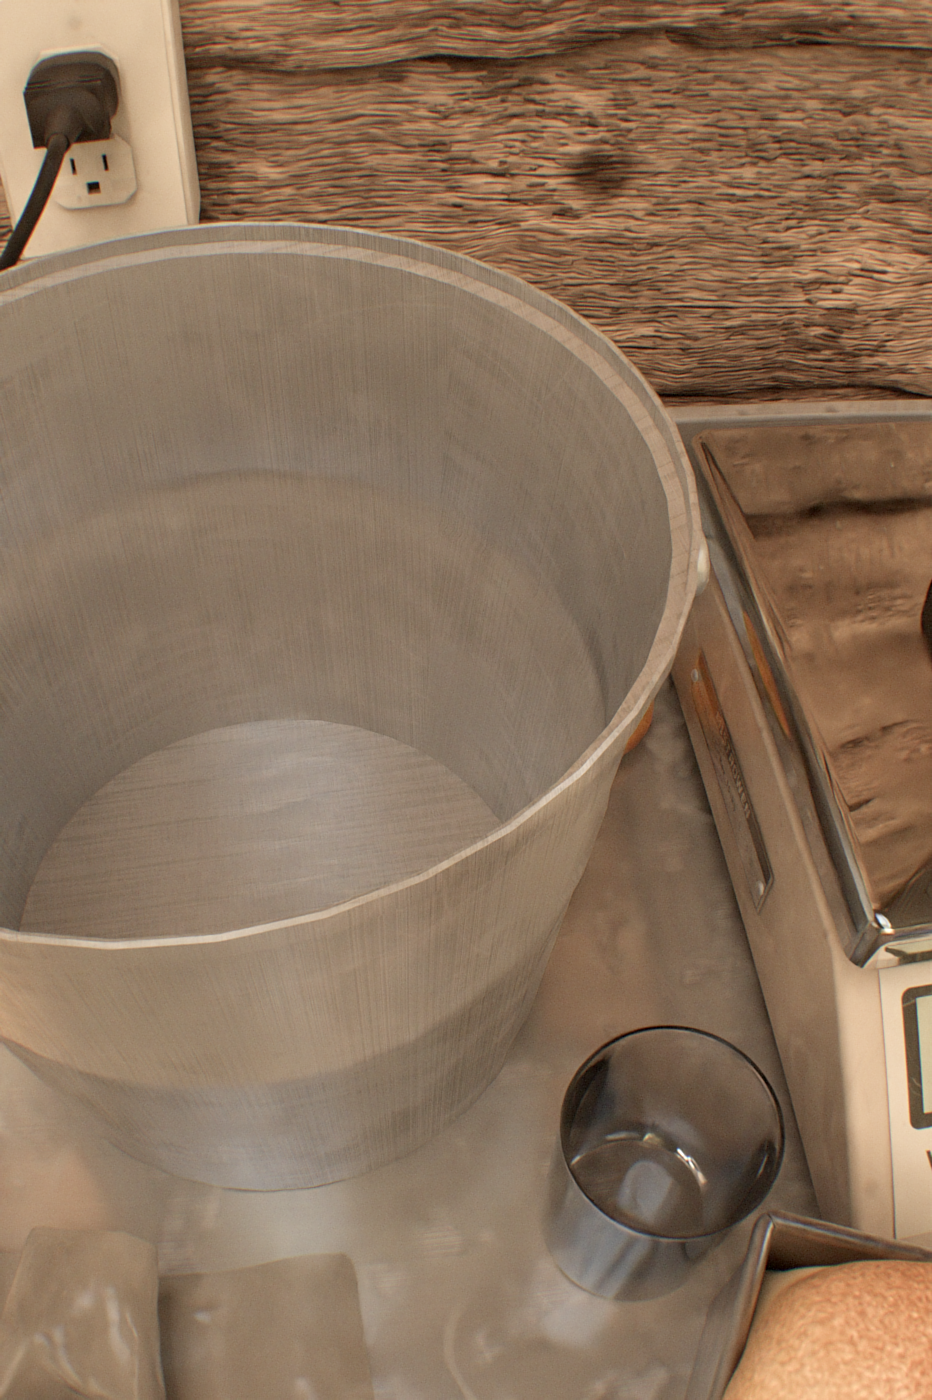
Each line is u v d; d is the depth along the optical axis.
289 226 0.403
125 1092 0.343
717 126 0.525
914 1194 0.388
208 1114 0.353
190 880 0.525
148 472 0.465
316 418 0.455
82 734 0.527
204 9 0.452
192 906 0.517
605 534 0.386
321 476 0.476
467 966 0.319
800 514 0.468
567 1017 0.495
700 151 0.534
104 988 0.265
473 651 0.500
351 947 0.268
